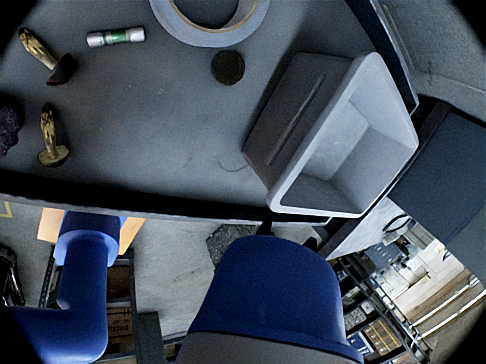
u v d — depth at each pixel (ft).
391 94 0.609
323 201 1.029
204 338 0.177
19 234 3.021
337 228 2.029
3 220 2.694
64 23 0.401
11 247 3.061
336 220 2.055
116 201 0.753
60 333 0.559
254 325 0.171
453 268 12.878
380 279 18.179
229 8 0.574
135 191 0.862
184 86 0.684
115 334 3.138
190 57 0.630
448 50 0.740
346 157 1.400
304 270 0.272
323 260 0.317
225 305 0.221
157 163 0.828
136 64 0.570
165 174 0.879
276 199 0.685
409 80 0.992
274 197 0.674
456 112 1.238
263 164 0.804
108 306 3.430
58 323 0.583
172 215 0.868
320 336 0.194
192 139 0.832
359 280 9.229
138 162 0.786
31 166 0.578
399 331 6.753
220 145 0.911
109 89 0.577
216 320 0.190
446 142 1.232
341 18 0.738
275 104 0.811
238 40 0.531
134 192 0.855
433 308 12.293
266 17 0.637
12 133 0.424
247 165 1.059
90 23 0.437
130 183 0.826
